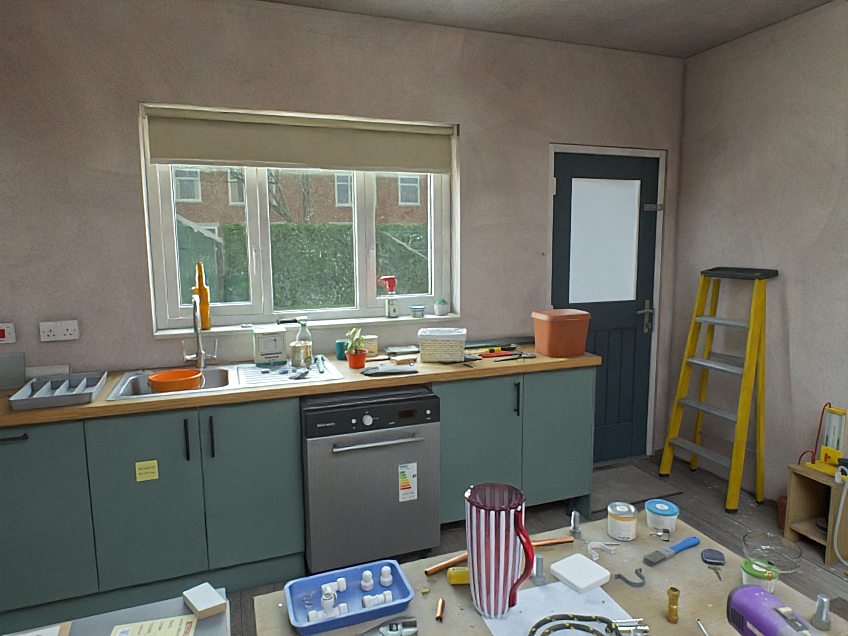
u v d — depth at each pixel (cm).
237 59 263.9
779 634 68.8
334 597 121.2
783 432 305.9
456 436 264.3
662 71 350.4
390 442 233.7
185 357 260.1
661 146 357.1
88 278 253.1
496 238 323.5
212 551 230.4
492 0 266.0
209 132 268.6
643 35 313.5
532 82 319.6
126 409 208.9
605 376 367.7
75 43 240.7
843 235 270.9
